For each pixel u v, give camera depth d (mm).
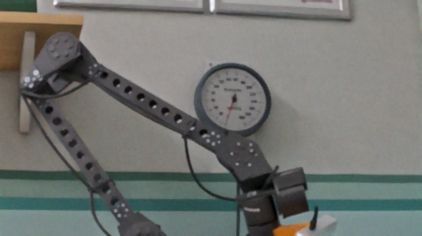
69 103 2075
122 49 2144
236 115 2101
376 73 2266
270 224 1677
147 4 2178
